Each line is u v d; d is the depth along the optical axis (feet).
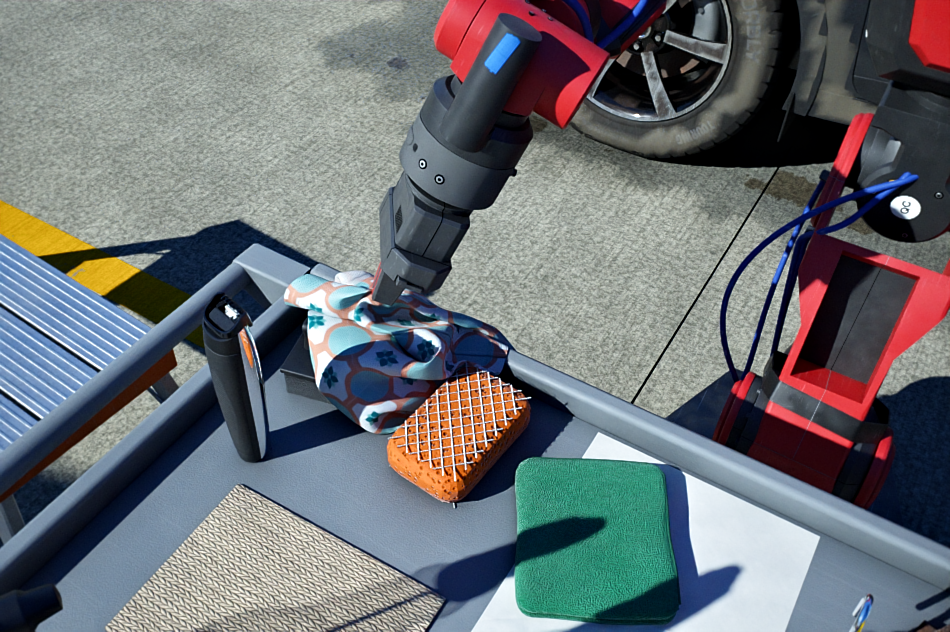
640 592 2.364
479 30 2.144
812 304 3.363
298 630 2.304
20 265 4.725
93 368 4.298
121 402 4.306
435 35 2.209
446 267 2.470
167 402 2.695
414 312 2.903
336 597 2.371
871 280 3.391
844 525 2.516
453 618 2.352
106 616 2.320
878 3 2.845
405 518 2.558
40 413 4.048
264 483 2.623
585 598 2.346
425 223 2.389
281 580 2.399
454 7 2.141
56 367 4.241
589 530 2.486
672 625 2.360
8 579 2.317
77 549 2.451
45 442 2.617
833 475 3.473
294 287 2.803
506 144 2.263
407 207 2.427
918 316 3.224
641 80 8.471
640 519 2.515
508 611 2.370
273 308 2.991
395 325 2.778
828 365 3.574
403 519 2.556
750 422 3.578
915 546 2.446
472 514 2.576
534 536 2.469
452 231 2.414
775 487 2.574
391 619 2.334
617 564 2.417
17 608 1.280
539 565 2.405
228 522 2.517
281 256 3.184
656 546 2.458
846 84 7.114
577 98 2.153
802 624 2.377
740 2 7.066
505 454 2.729
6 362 4.252
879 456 3.476
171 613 2.323
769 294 3.825
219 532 2.494
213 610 2.333
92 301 4.558
